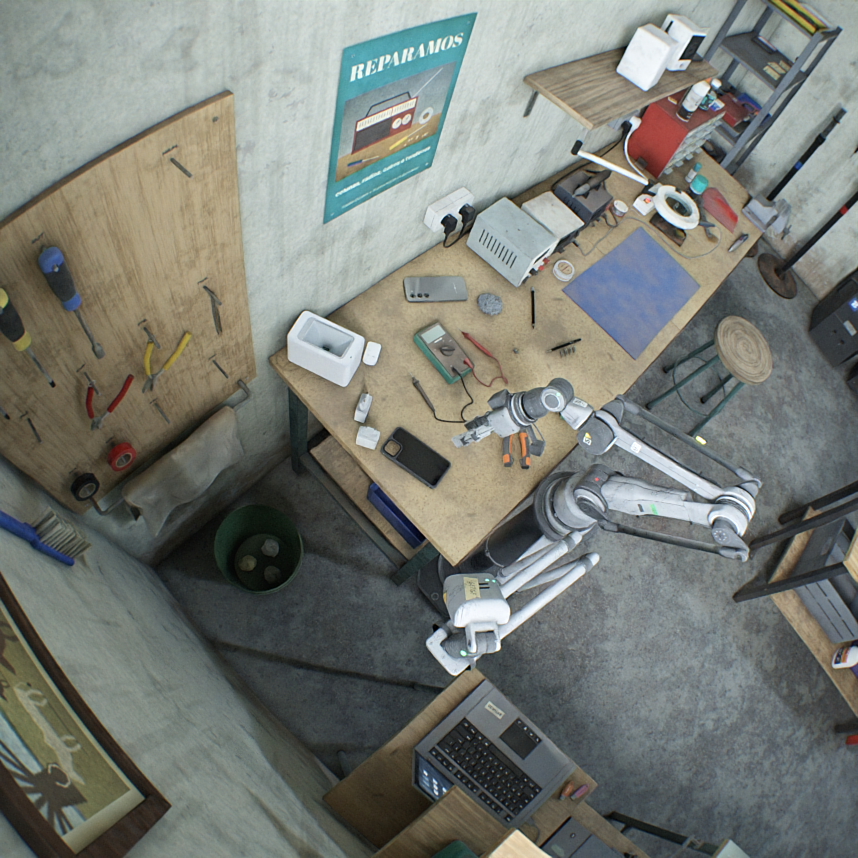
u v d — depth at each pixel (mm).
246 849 535
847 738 2101
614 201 1825
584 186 1625
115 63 479
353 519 1927
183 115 611
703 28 1553
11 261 561
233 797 675
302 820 874
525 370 1506
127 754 487
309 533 2075
